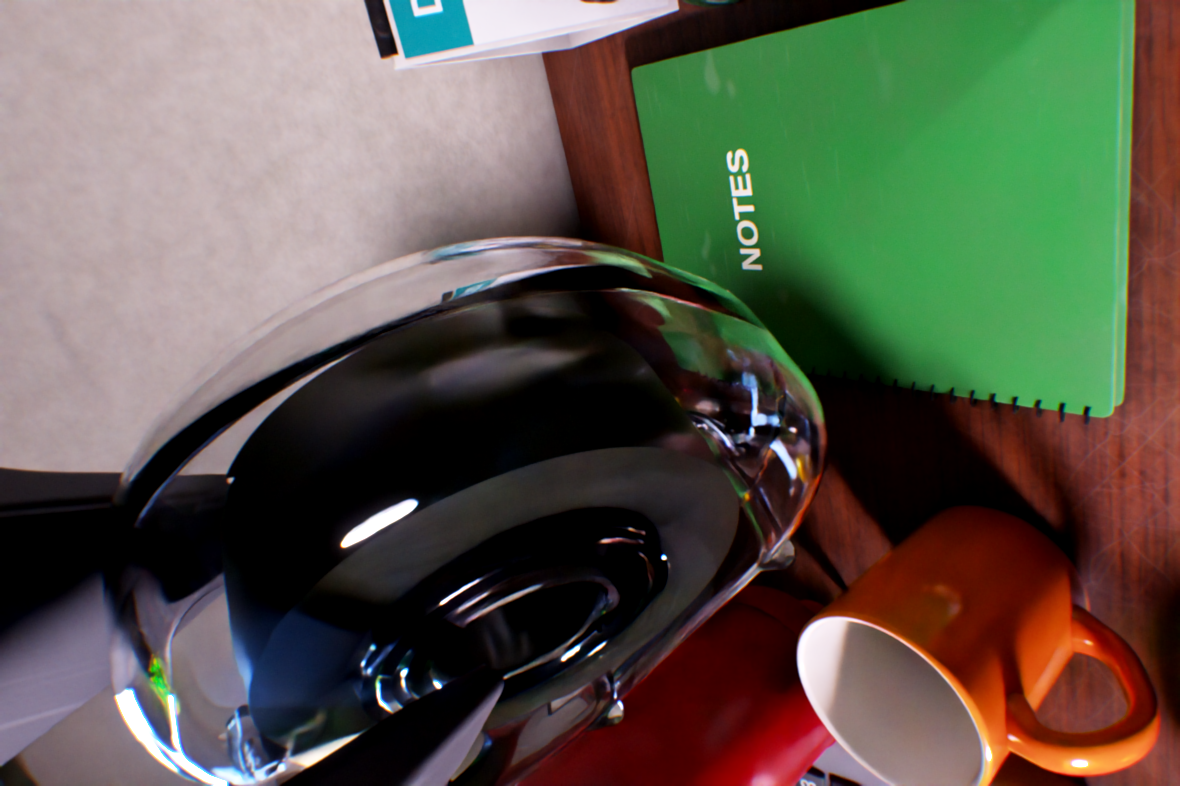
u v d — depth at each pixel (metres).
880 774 0.312
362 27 0.387
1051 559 0.313
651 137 0.391
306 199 0.379
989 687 0.270
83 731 0.342
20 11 0.303
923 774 0.306
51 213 0.316
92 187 0.324
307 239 0.381
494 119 0.439
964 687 0.266
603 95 0.422
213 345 0.359
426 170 0.417
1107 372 0.272
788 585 0.458
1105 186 0.251
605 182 0.446
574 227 0.482
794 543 0.441
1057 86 0.251
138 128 0.332
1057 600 0.304
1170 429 0.275
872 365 0.343
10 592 0.075
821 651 0.331
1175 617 0.298
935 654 0.270
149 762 0.361
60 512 0.075
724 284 0.391
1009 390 0.301
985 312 0.296
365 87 0.391
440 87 0.417
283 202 0.372
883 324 0.331
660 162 0.393
